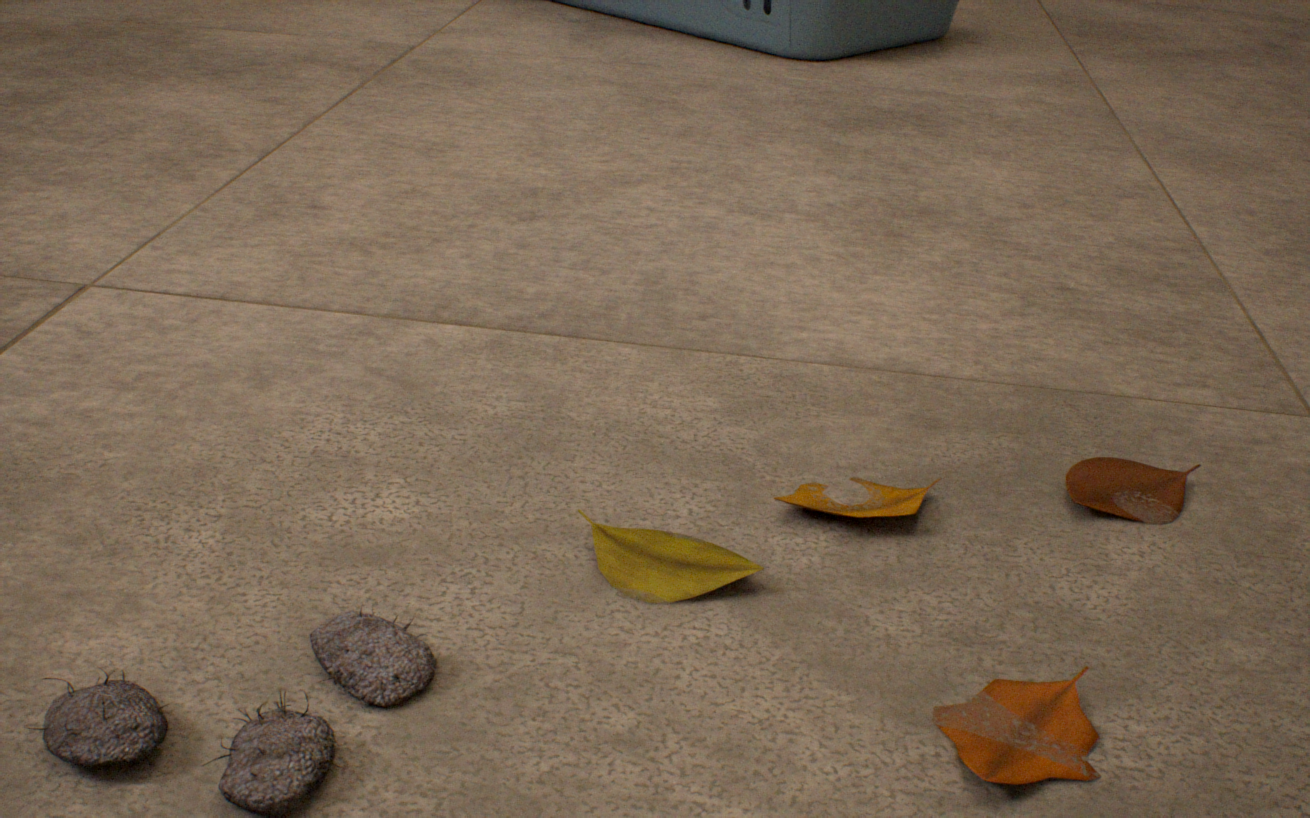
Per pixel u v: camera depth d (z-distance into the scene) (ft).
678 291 2.551
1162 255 2.901
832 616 1.653
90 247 2.581
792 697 1.511
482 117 3.538
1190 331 2.529
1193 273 2.813
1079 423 2.158
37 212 2.734
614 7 4.750
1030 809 1.370
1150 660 1.607
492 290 2.503
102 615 1.567
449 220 2.824
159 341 2.230
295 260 2.578
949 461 2.021
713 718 1.471
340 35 4.302
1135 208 3.185
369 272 2.546
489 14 4.721
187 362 2.167
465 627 1.591
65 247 2.574
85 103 3.457
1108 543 1.838
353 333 2.302
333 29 4.374
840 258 2.761
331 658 1.478
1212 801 1.393
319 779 1.322
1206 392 2.292
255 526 1.755
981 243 2.895
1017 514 1.894
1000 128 3.758
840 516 1.863
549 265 2.630
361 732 1.412
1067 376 2.316
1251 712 1.527
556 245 2.730
